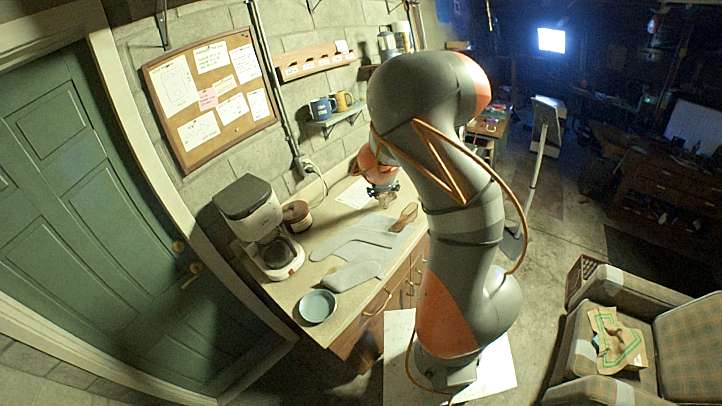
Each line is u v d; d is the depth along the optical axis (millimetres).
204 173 738
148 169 540
